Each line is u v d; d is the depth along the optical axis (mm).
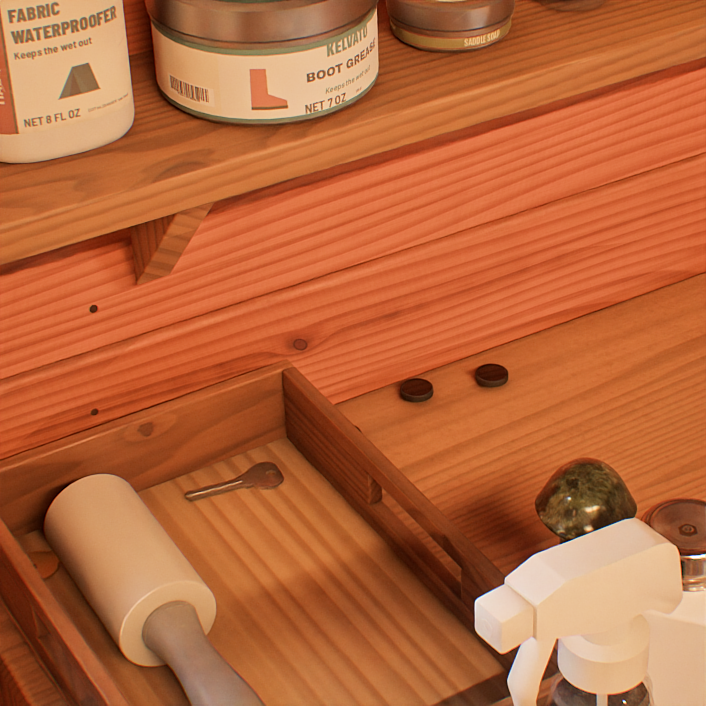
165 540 951
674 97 1171
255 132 878
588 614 708
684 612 840
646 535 725
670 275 1247
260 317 1080
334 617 967
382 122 891
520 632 692
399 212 1097
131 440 1034
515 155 1124
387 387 1147
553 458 1086
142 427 1033
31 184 839
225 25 849
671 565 728
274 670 935
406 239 1110
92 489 976
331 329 1113
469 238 1137
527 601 692
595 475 913
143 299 1030
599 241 1197
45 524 984
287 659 942
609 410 1124
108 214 834
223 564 1003
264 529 1026
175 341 1056
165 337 1052
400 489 977
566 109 1128
